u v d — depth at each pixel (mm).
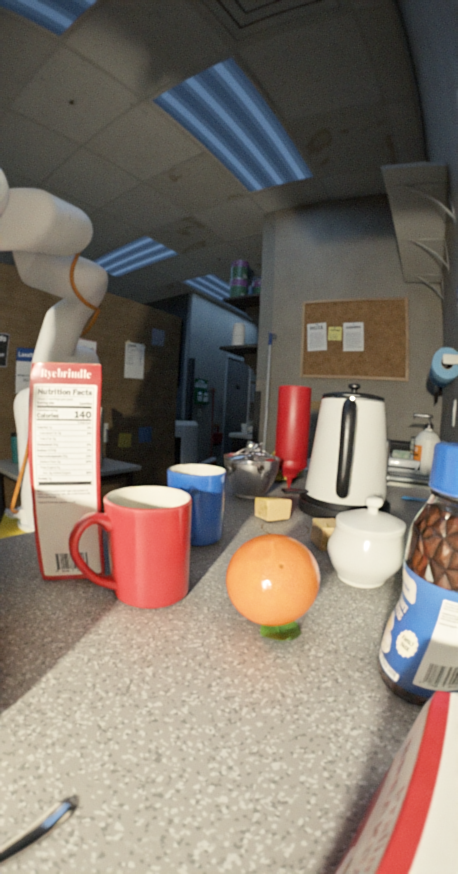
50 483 267
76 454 276
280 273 2378
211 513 401
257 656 205
